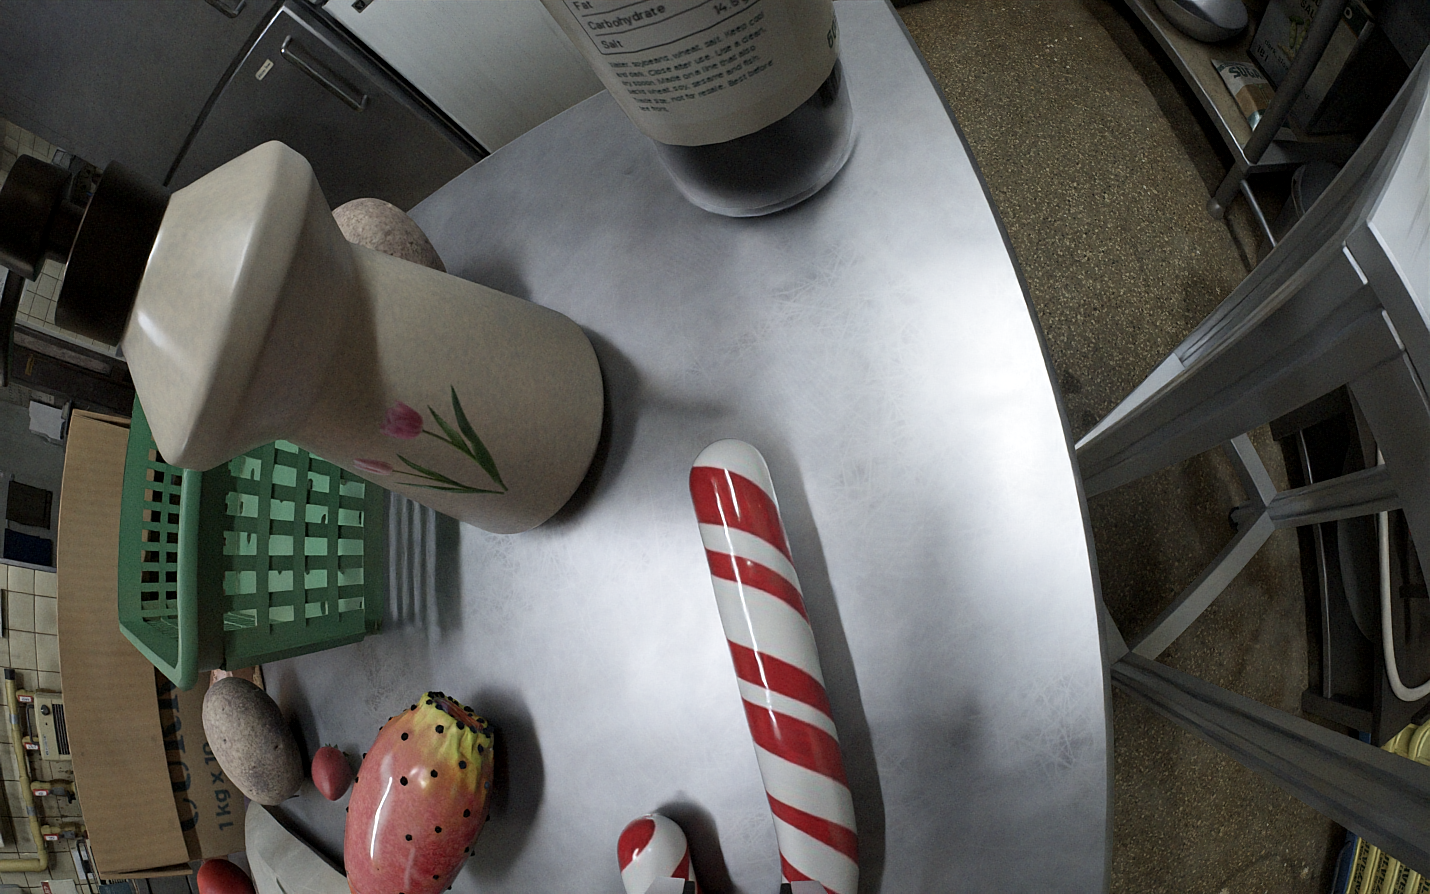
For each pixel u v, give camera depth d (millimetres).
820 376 149
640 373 170
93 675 152
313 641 159
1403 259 51
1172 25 596
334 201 1093
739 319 161
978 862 107
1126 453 316
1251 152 506
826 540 140
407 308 102
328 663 213
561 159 207
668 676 149
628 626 156
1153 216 754
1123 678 533
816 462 145
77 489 170
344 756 192
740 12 91
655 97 115
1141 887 548
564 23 98
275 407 76
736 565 125
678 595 152
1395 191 51
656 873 118
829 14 109
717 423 158
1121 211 783
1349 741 132
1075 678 109
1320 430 503
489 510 142
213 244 56
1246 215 662
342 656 209
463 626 181
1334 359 95
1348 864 258
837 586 137
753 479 131
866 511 138
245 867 248
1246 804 495
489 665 173
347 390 92
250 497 271
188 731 214
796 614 123
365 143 961
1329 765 138
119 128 527
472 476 128
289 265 67
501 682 170
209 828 197
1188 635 629
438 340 109
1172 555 668
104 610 174
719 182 149
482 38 836
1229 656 585
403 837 119
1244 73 489
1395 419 71
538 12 814
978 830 109
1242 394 165
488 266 210
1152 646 557
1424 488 60
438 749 137
